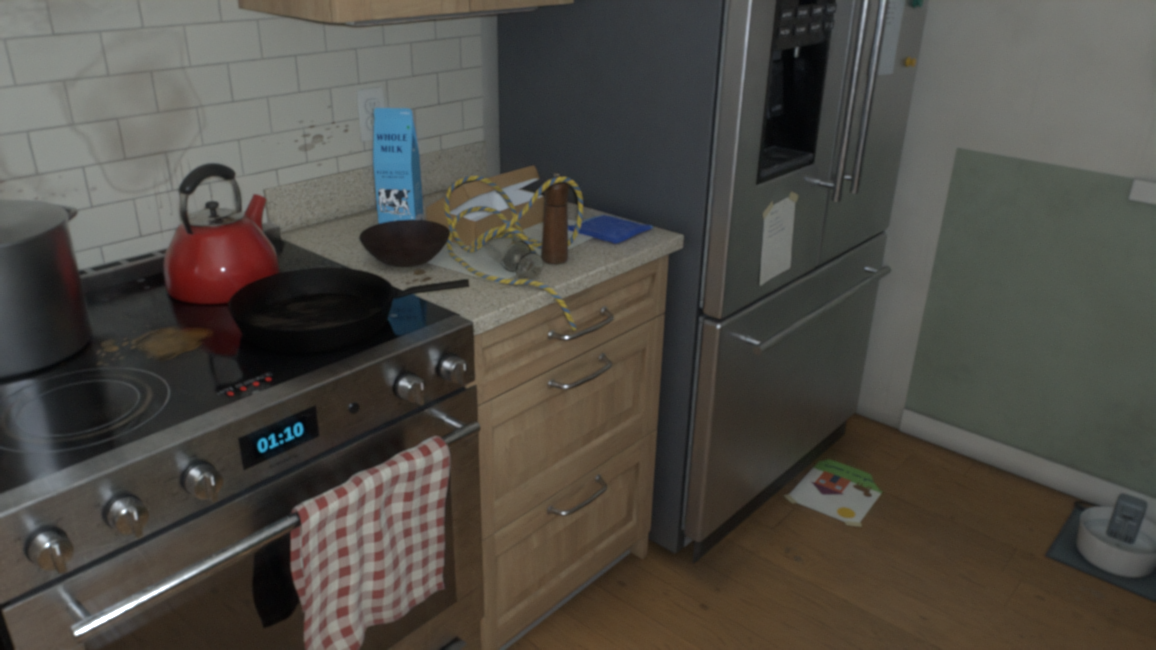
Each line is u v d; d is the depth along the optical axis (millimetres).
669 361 2134
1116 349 2458
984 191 2562
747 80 1780
